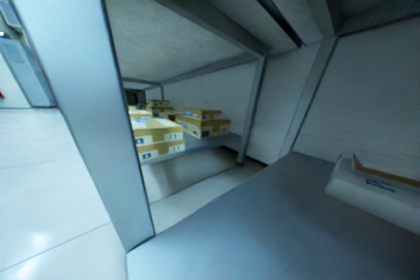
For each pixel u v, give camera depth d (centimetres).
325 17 23.8
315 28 32.8
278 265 12.2
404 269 12.4
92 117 7.1
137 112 67.4
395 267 12.5
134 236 12.6
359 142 37.9
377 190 18.5
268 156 63.8
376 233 16.0
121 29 38.1
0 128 109.6
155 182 48.1
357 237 15.3
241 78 67.2
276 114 56.2
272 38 38.6
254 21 31.3
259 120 63.7
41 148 73.2
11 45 238.4
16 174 48.5
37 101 282.0
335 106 40.4
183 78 97.1
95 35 6.0
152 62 69.3
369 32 32.5
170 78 114.0
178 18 31.7
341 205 20.4
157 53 55.8
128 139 8.8
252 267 11.9
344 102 38.7
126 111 8.1
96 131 7.5
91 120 7.1
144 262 11.9
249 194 21.8
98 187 8.7
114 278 21.8
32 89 271.8
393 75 31.1
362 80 35.0
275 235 15.0
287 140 43.6
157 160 35.6
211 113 58.7
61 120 159.9
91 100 6.8
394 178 19.5
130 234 12.1
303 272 11.8
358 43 34.3
